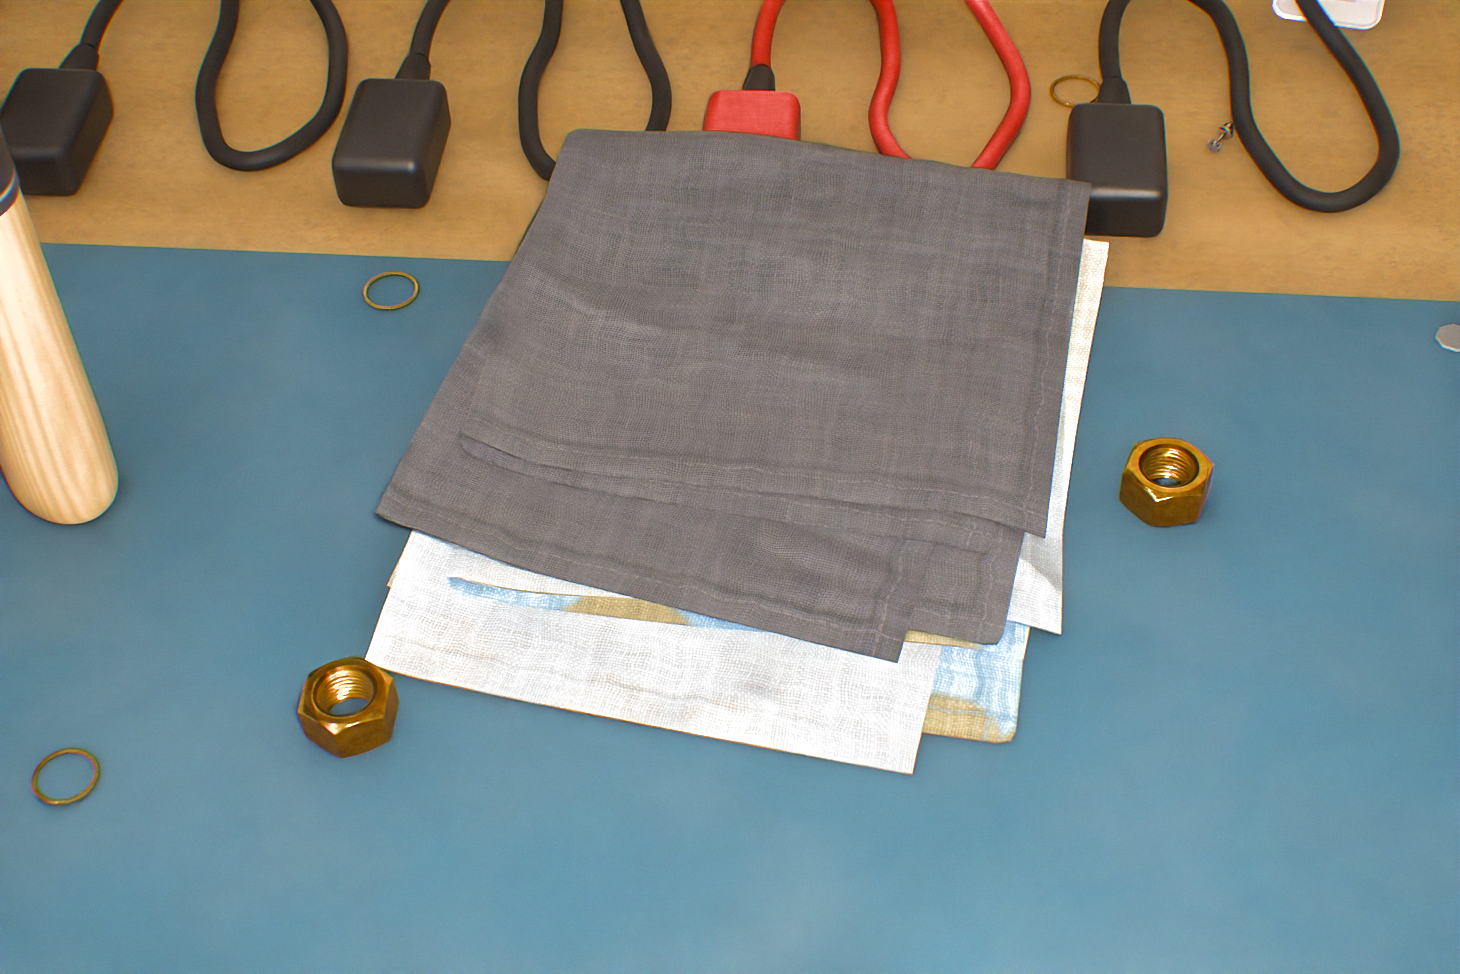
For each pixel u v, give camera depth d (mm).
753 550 518
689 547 520
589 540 522
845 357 557
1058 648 509
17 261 487
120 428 567
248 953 462
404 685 508
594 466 535
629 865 474
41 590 531
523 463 536
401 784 490
